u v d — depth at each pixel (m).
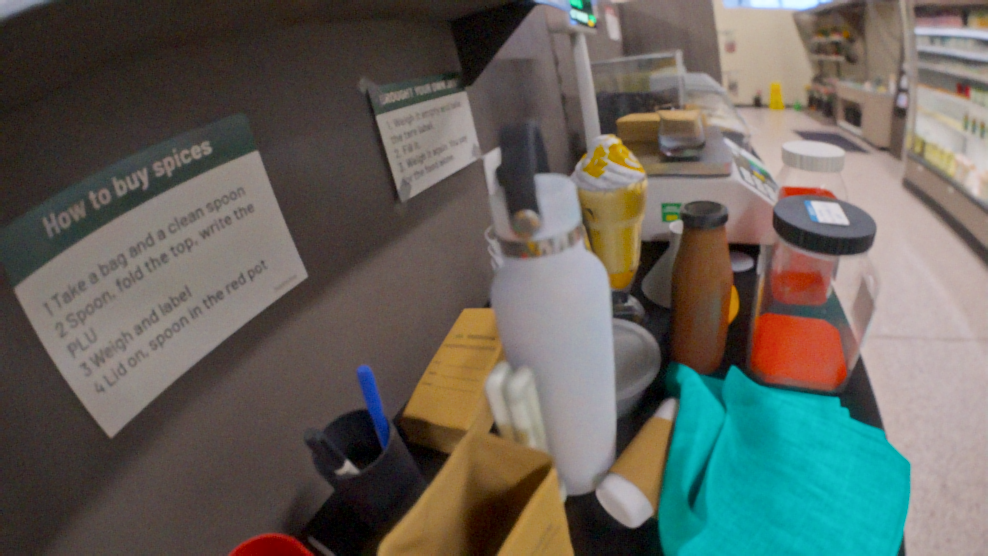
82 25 0.084
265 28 0.242
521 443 0.220
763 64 6.477
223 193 0.239
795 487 0.226
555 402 0.234
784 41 5.966
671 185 0.551
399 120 0.403
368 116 0.369
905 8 1.583
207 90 0.218
